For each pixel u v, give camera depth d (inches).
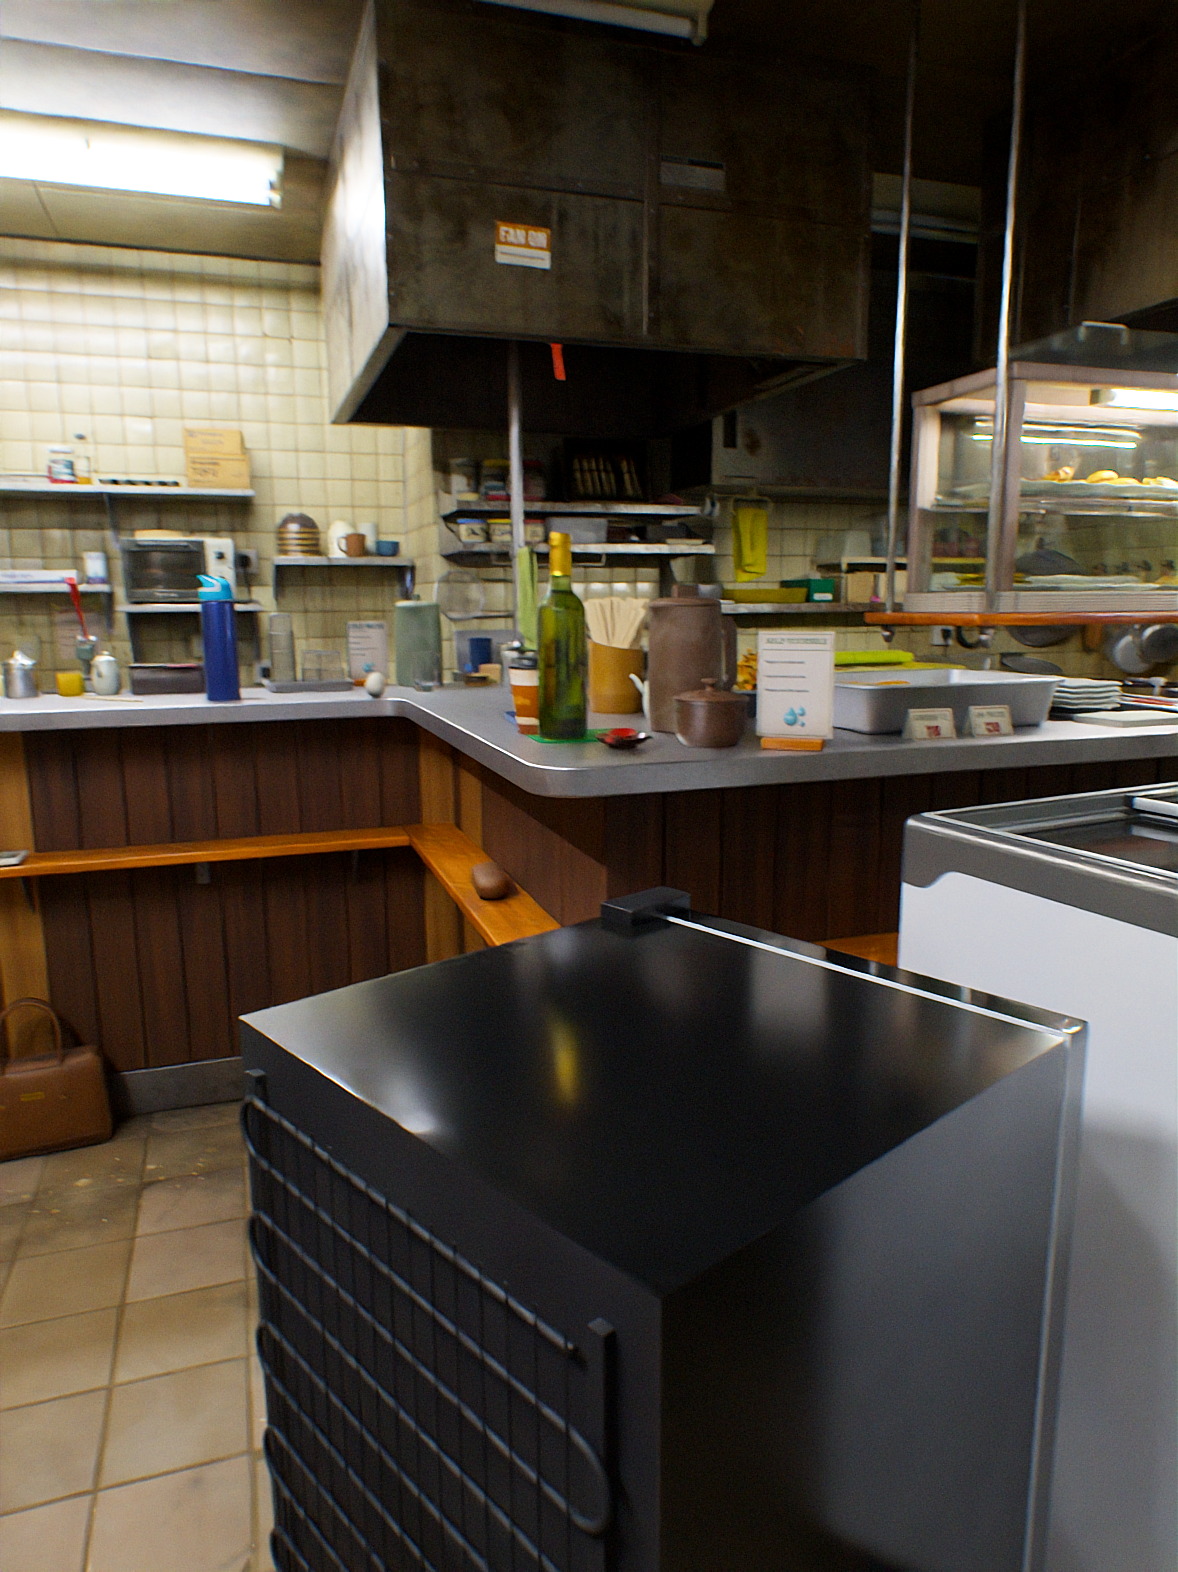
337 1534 32.95
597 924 43.15
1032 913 41.52
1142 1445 38.96
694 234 93.46
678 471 147.32
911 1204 26.28
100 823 90.35
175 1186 83.59
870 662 161.33
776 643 57.44
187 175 112.02
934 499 88.40
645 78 89.82
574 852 64.43
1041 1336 33.33
